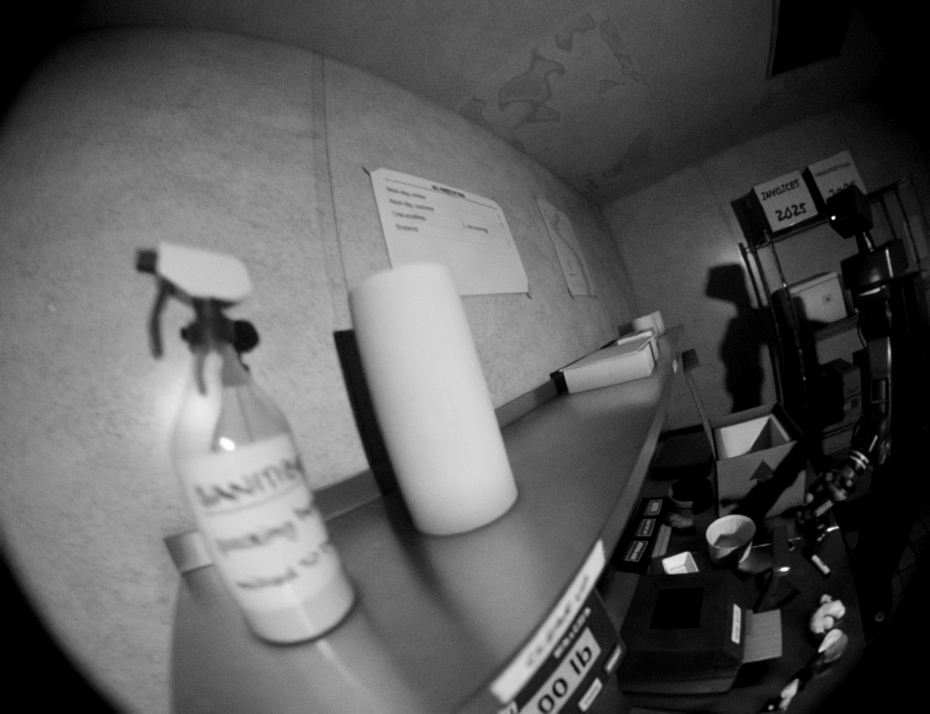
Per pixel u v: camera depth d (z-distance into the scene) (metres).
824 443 0.982
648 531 0.765
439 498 0.223
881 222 0.568
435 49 0.584
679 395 1.748
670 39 0.558
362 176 0.491
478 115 0.893
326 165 0.438
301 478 0.152
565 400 0.623
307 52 0.451
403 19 0.466
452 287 0.274
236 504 0.109
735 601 0.256
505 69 0.703
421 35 0.528
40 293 0.093
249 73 0.341
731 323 1.476
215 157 0.293
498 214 0.799
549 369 0.760
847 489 0.215
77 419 0.119
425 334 0.240
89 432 0.128
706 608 0.271
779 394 1.256
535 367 0.714
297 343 0.343
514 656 0.085
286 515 0.127
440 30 0.525
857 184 0.522
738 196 1.319
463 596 0.137
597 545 0.154
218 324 0.148
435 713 0.055
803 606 0.178
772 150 1.069
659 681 0.222
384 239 0.492
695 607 0.287
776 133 1.010
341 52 0.506
